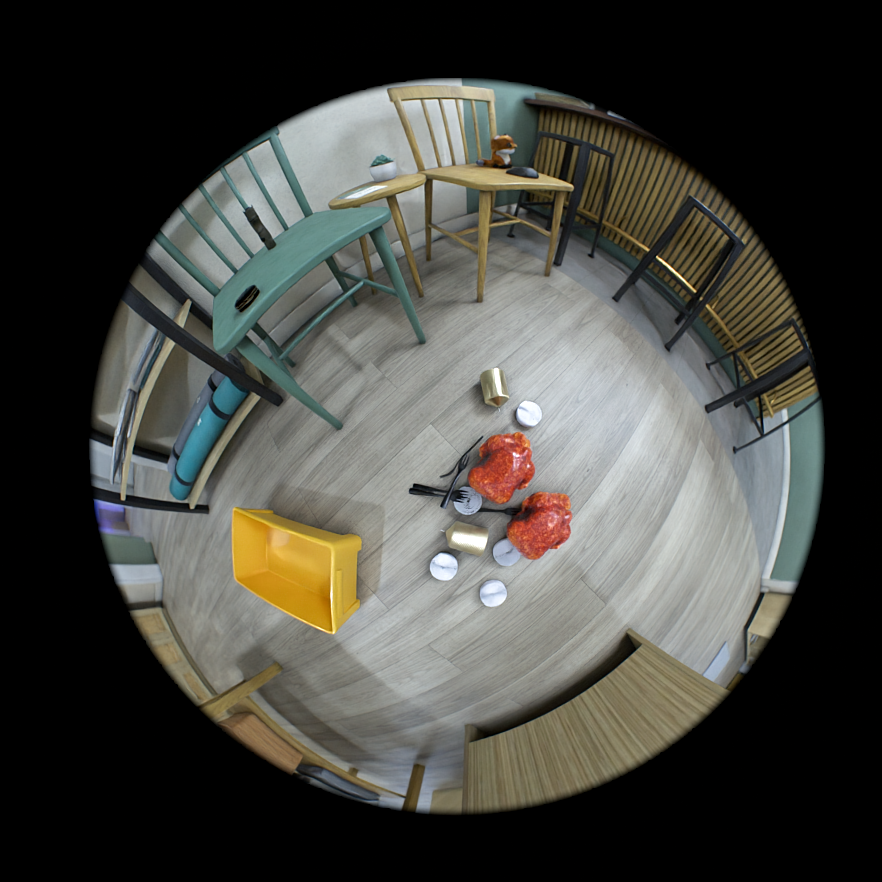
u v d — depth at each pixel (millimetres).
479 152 329
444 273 773
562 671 431
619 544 522
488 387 577
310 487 598
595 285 750
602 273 776
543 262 785
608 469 574
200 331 372
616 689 257
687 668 144
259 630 471
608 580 500
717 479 529
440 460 601
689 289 514
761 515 431
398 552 551
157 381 281
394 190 301
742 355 424
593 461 582
